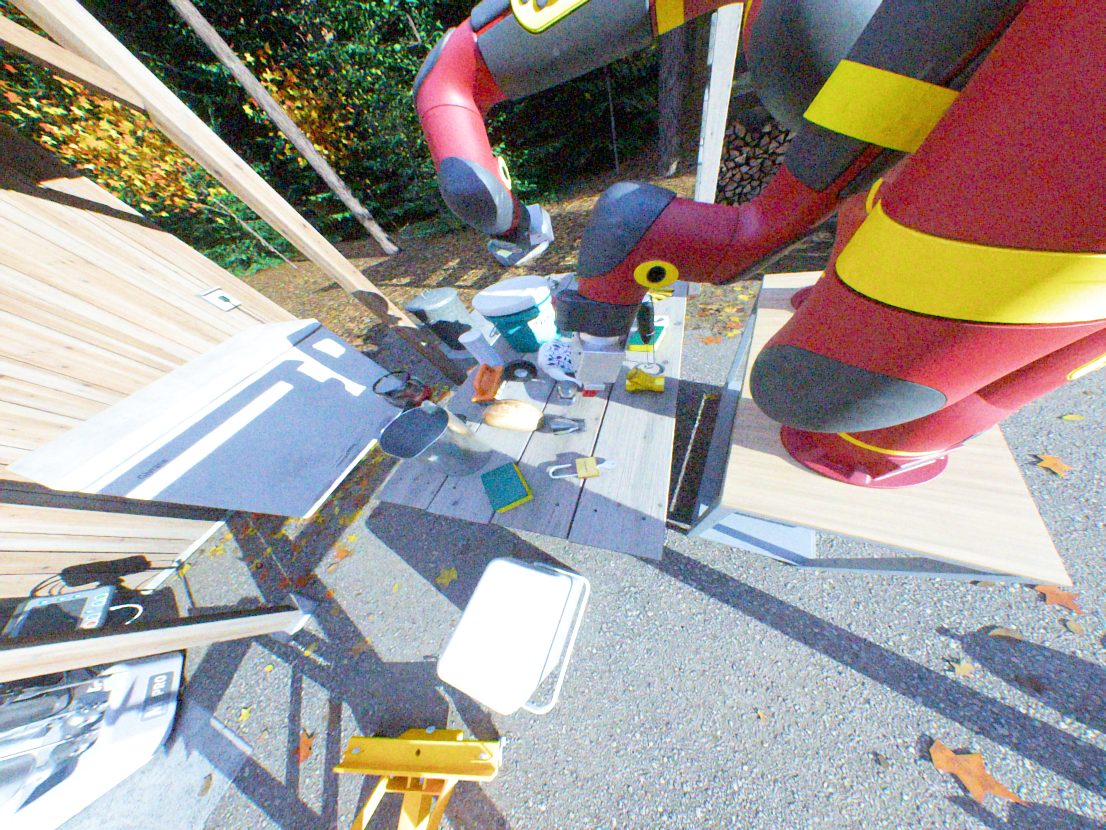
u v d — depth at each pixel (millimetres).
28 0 639
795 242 255
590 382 413
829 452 441
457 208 409
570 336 852
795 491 442
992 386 264
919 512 388
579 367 387
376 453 1821
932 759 645
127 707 998
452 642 755
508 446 612
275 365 1352
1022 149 77
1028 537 346
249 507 1313
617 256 274
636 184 247
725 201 2767
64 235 1202
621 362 384
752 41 227
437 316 2102
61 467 962
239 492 1277
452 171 378
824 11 198
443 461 500
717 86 1243
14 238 1114
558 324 359
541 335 787
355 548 1380
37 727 903
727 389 1334
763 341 682
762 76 240
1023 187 80
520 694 658
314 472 1541
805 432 481
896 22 146
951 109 92
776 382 206
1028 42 73
